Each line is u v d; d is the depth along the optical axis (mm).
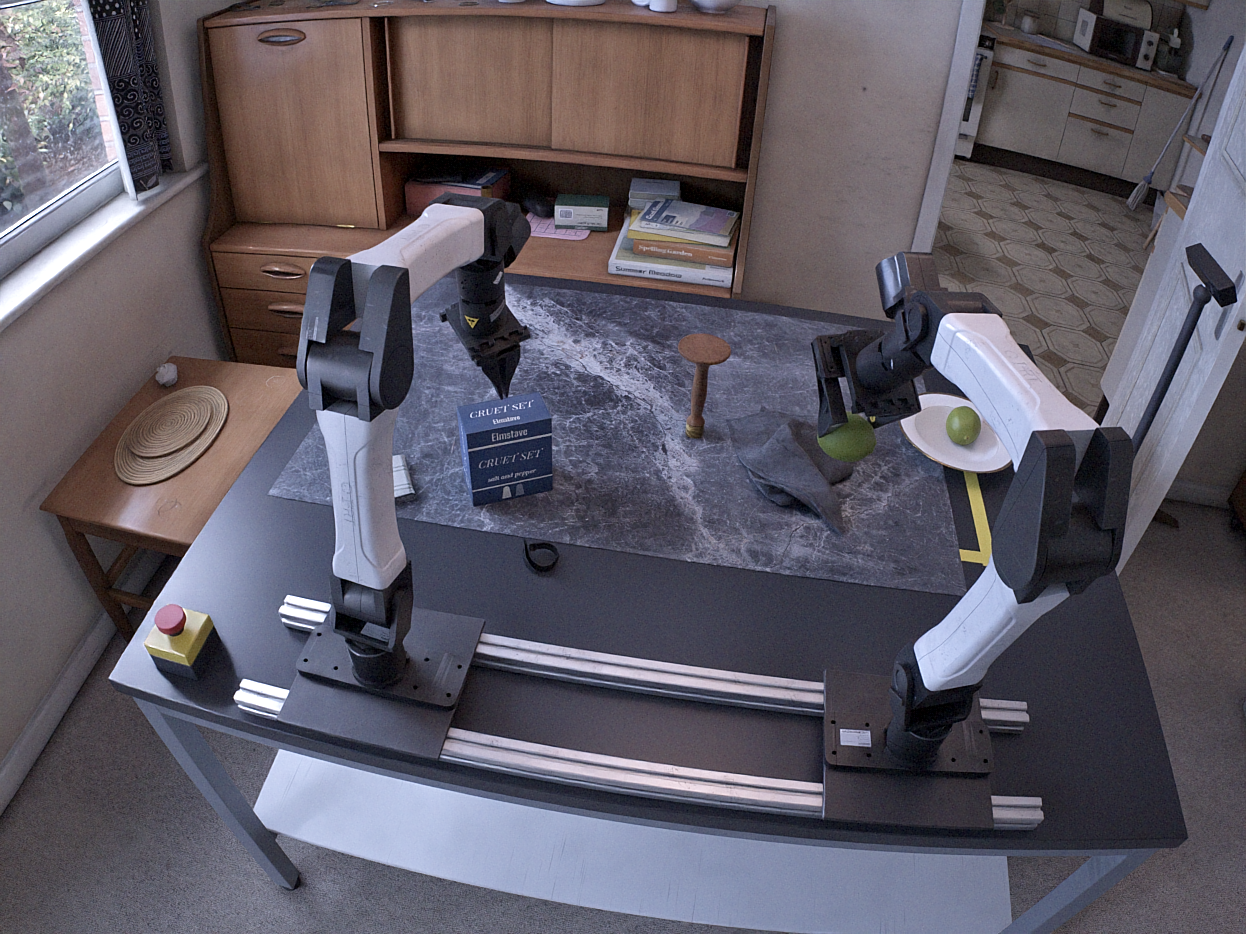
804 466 1224
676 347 1519
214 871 1379
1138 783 850
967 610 694
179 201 1833
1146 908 1380
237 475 1562
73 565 1628
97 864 1337
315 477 1195
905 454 1317
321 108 1755
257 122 1794
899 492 1244
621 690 950
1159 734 904
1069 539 561
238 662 932
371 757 861
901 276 800
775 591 1081
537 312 1590
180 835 1425
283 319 2009
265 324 2028
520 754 849
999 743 904
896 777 832
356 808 1310
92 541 1695
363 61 1669
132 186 1634
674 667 944
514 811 1337
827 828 822
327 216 1946
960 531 1186
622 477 1236
